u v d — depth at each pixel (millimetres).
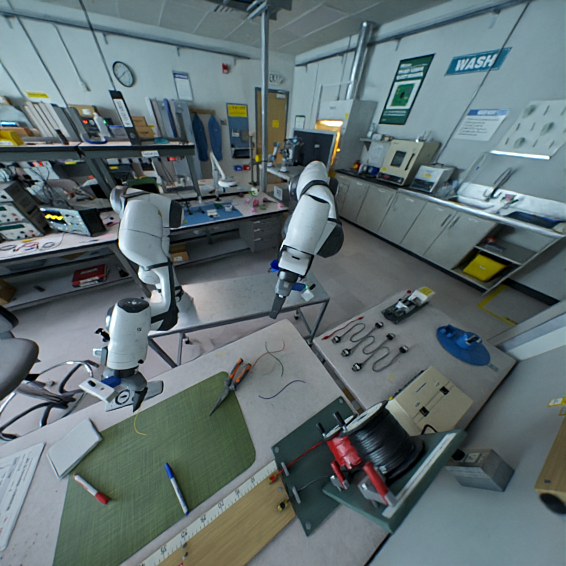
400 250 3107
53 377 1446
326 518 485
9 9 2518
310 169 601
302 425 625
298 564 434
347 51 3206
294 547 451
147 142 1681
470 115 2307
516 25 1867
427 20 2283
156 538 453
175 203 623
